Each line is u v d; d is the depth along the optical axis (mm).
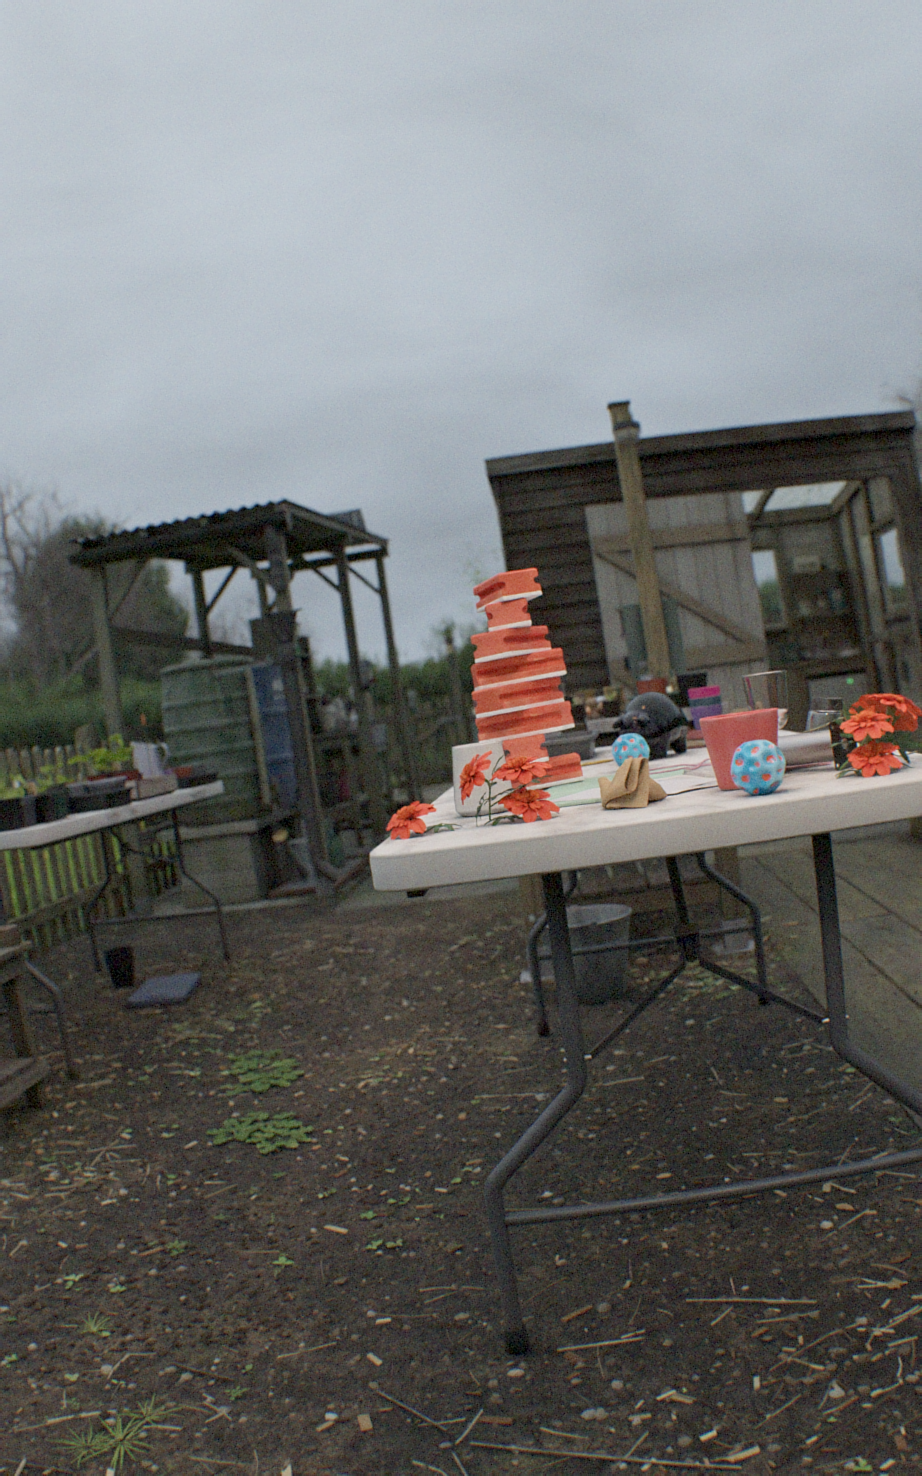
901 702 1439
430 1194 2091
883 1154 1910
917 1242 1557
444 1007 3551
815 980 3172
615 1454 1170
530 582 1924
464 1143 2350
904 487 6559
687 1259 1669
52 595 26004
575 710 3748
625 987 3407
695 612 6574
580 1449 1194
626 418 5053
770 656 8735
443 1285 1701
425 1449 1235
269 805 7050
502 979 3821
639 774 1486
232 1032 3527
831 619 8685
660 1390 1304
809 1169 1923
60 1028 3087
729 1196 1431
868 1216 1682
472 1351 1473
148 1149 2483
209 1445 1263
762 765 1381
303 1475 1189
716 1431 1181
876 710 1496
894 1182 1788
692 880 3712
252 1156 2397
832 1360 1291
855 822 1314
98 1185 2262
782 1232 1697
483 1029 3238
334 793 8490
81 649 31970
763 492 8095
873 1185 1797
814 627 8699
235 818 6434
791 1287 1512
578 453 6640
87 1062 3301
